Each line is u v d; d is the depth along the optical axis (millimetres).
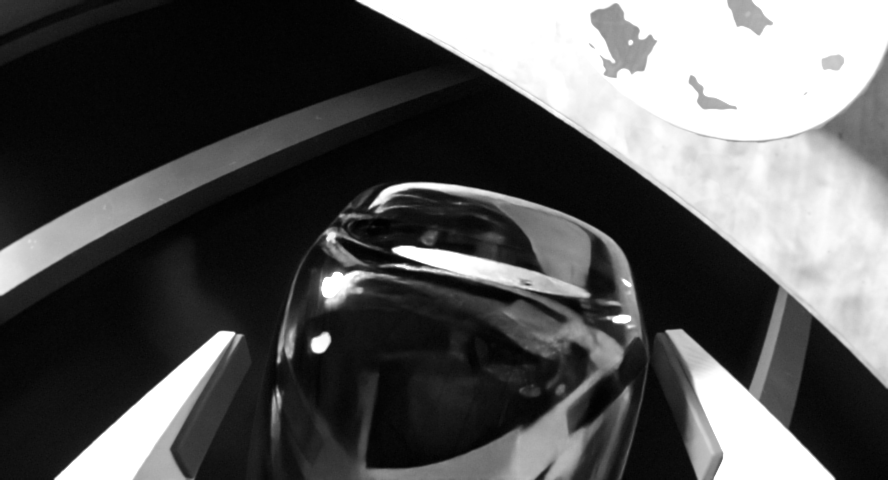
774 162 161
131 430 63
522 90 222
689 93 100
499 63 220
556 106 212
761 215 172
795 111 85
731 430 62
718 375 75
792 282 173
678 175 190
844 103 76
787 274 173
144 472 57
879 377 156
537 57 207
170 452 65
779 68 83
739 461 57
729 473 59
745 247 182
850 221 147
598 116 202
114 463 56
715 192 182
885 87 118
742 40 86
